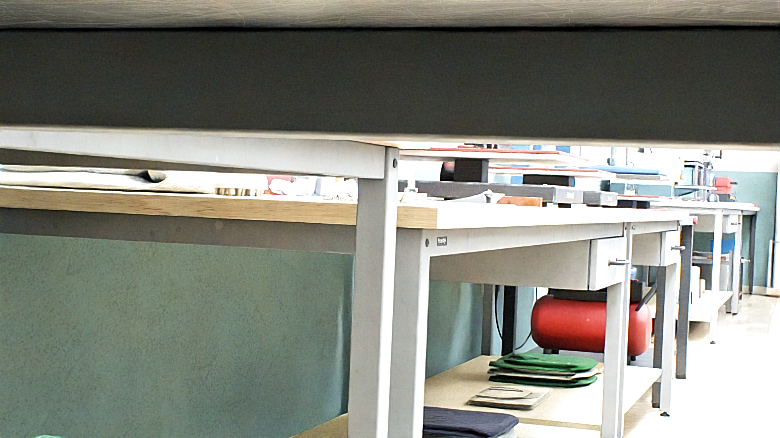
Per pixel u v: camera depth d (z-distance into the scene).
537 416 3.710
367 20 0.441
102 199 1.768
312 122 0.466
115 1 0.422
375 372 1.513
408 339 1.657
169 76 0.485
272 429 3.222
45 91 0.503
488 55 0.445
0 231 1.862
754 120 0.416
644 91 0.428
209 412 2.874
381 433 1.526
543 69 0.439
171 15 0.450
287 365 3.296
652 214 3.798
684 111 0.424
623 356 3.584
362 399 1.518
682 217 4.696
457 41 0.449
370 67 0.459
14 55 0.507
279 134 0.472
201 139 1.052
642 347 5.337
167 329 2.666
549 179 4.037
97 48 0.495
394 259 1.542
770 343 7.827
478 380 4.401
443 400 3.931
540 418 3.678
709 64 0.421
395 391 1.663
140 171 1.838
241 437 3.045
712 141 0.421
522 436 3.382
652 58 0.427
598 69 0.433
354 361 1.521
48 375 2.254
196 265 2.779
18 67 0.507
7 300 2.128
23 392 2.184
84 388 2.369
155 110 0.487
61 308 2.283
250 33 0.474
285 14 0.435
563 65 0.437
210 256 2.842
